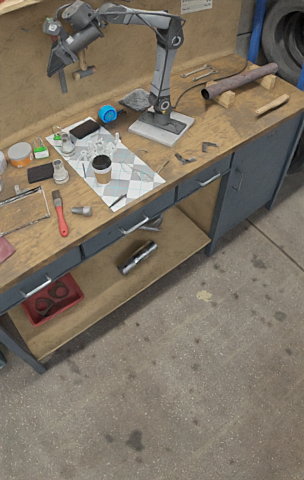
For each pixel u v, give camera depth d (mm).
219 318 1850
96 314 1683
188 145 1315
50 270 1123
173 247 1907
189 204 1978
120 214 1131
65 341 1600
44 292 1745
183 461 1414
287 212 2273
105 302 1721
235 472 1368
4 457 1395
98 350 1751
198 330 1813
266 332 1793
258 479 1337
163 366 1701
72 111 1427
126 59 1406
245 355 1723
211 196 1753
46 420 1526
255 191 1914
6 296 1055
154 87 1214
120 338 1791
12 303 1101
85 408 1571
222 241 2141
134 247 1908
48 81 1245
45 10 1018
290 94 1565
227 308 1883
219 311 1874
